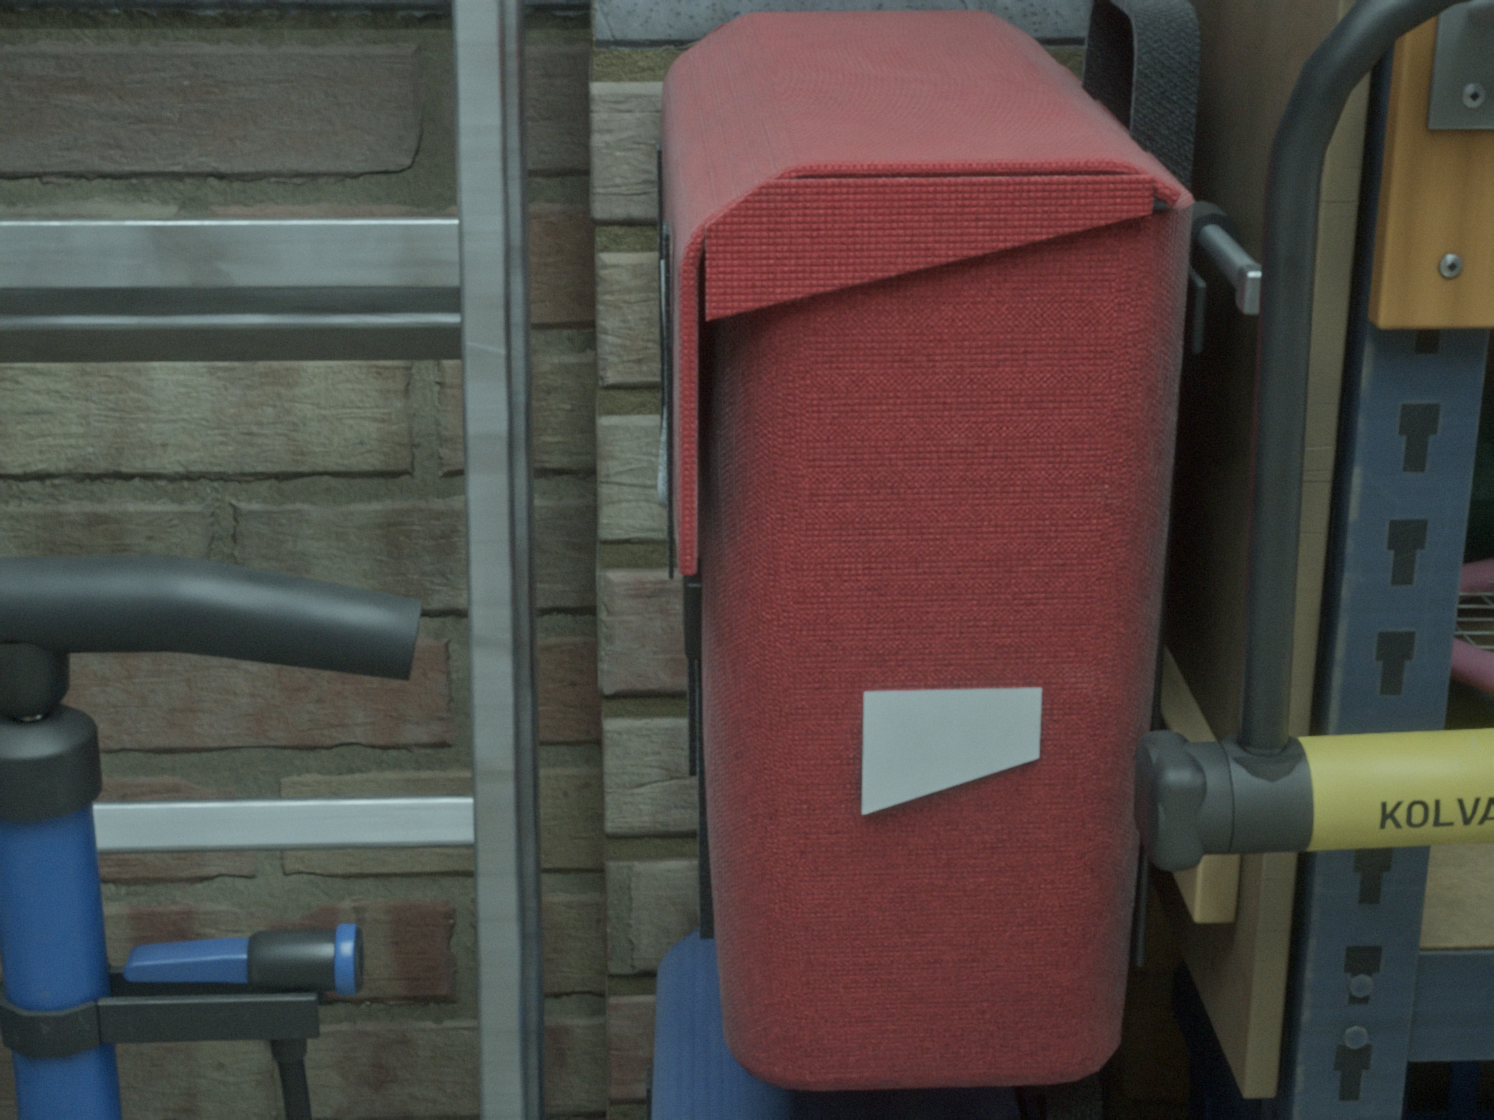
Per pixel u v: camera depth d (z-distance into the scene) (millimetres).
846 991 900
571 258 1209
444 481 1245
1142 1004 1372
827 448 803
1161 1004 1372
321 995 865
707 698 870
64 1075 842
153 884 1315
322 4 1161
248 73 1170
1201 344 820
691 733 1062
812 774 856
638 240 1102
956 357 792
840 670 838
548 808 1311
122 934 1324
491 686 1054
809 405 796
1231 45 864
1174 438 827
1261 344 717
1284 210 699
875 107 848
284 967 840
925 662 838
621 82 1077
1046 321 789
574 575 1266
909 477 808
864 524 815
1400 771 756
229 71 1169
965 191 767
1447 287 748
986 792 863
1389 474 782
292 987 843
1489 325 753
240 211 1193
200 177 1186
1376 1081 860
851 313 785
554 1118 1378
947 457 806
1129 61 957
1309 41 767
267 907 1323
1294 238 701
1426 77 725
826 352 789
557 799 1310
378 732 1291
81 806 813
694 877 1211
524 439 1069
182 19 1160
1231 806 752
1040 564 824
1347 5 736
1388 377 771
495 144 1008
